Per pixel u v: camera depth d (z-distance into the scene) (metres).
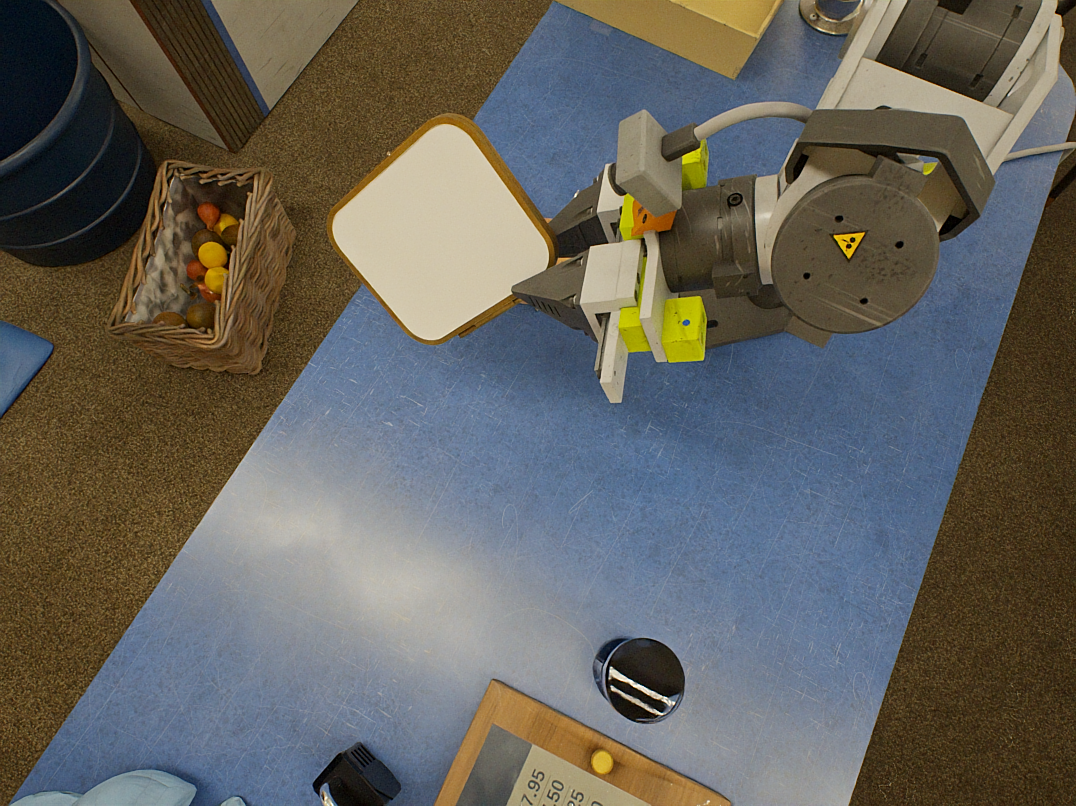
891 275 0.264
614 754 0.502
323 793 0.430
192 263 1.597
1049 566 1.465
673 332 0.362
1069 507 1.506
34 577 1.452
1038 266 1.701
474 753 0.502
